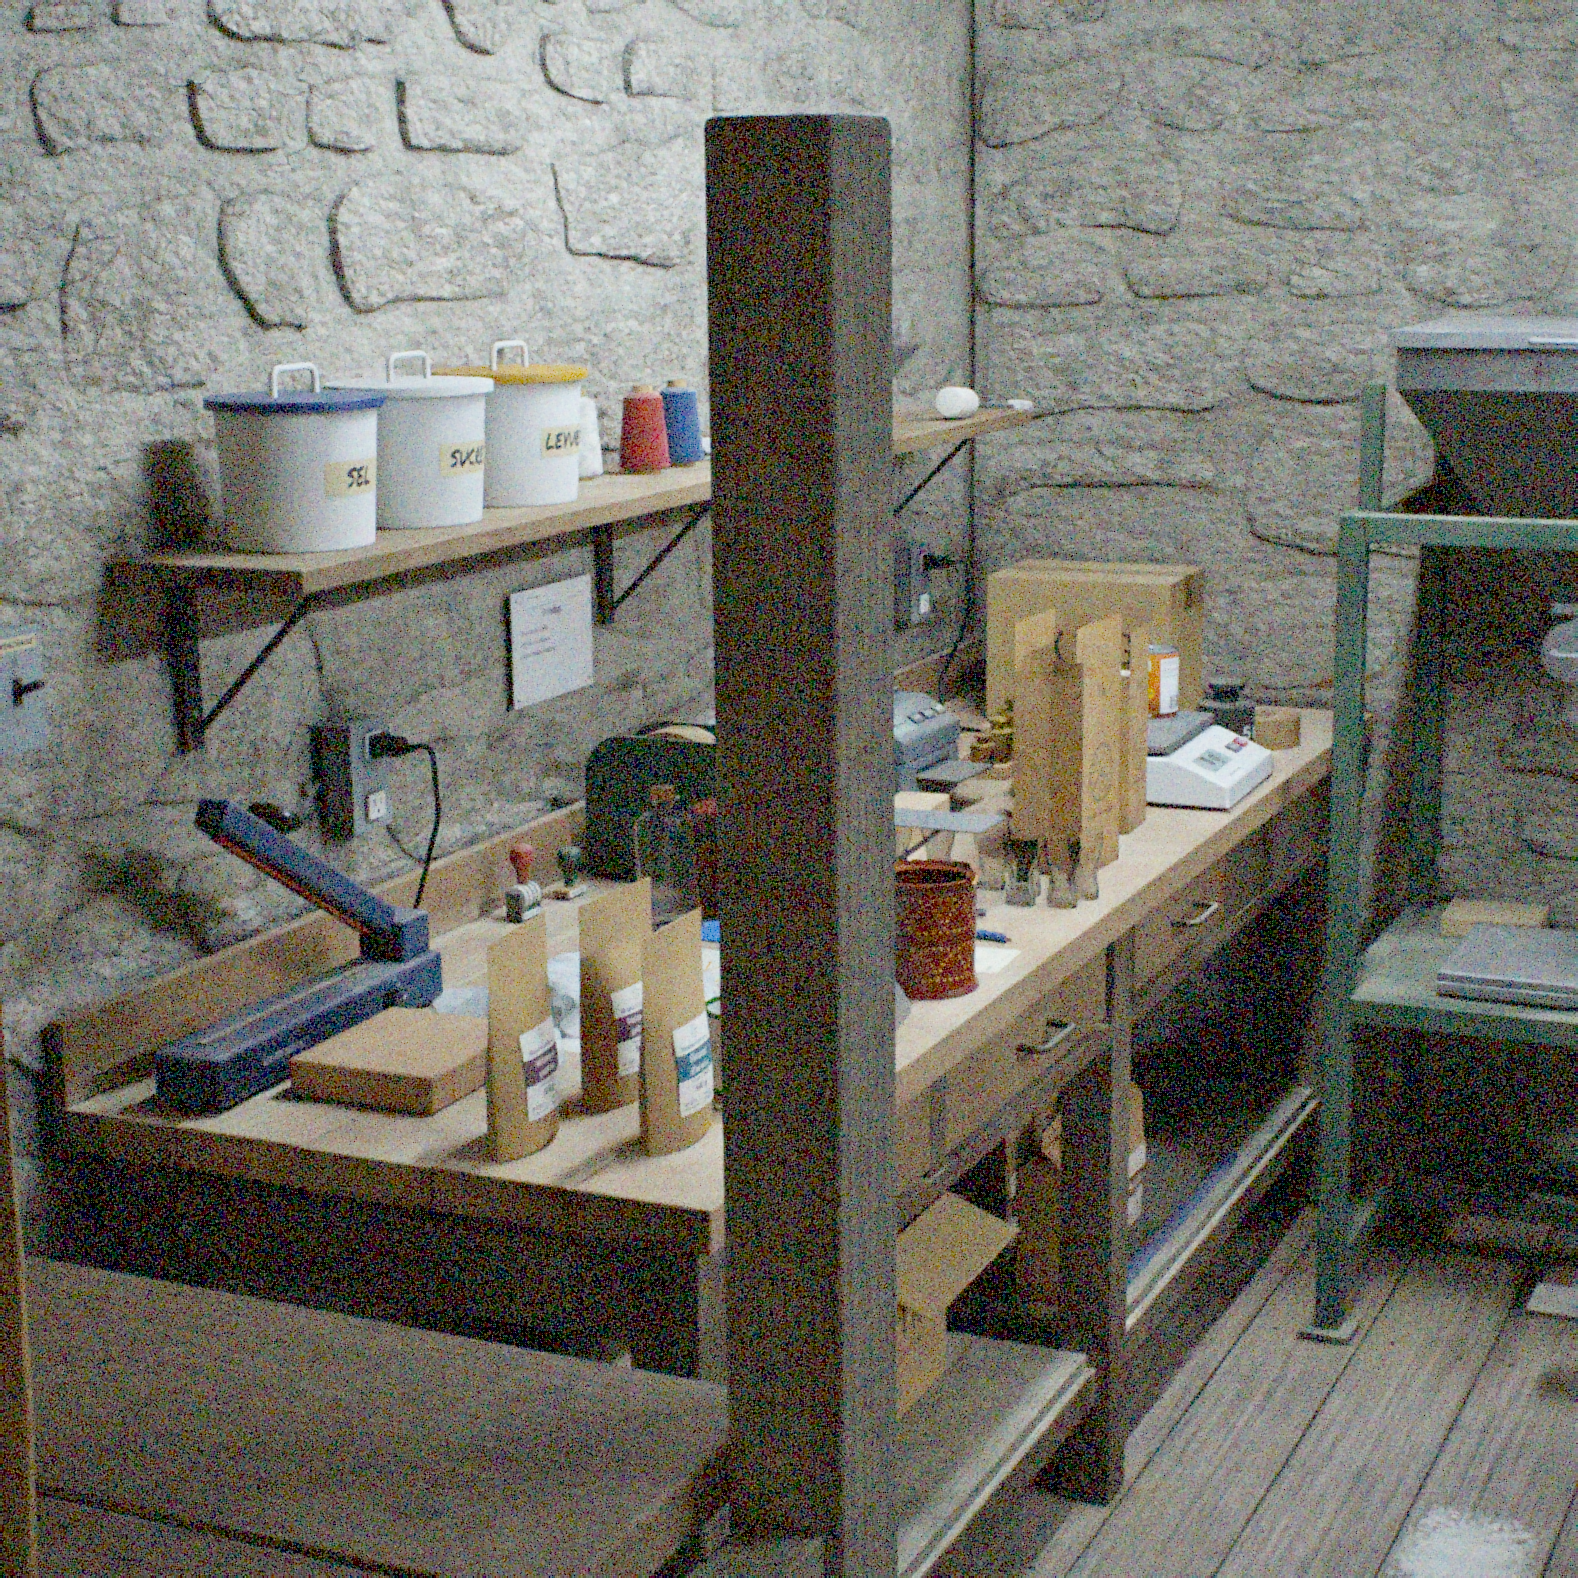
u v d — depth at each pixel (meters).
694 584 4.052
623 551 3.825
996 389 4.963
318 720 3.200
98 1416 0.877
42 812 2.754
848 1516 0.841
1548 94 4.460
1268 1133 4.619
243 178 2.994
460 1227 2.667
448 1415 0.875
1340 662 4.116
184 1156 2.733
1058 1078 3.467
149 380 2.857
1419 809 4.702
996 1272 4.043
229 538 2.872
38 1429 0.869
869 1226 0.838
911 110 4.644
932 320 4.789
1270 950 4.960
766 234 0.764
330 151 3.136
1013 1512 3.785
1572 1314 4.036
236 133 2.956
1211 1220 4.294
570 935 3.412
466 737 3.495
